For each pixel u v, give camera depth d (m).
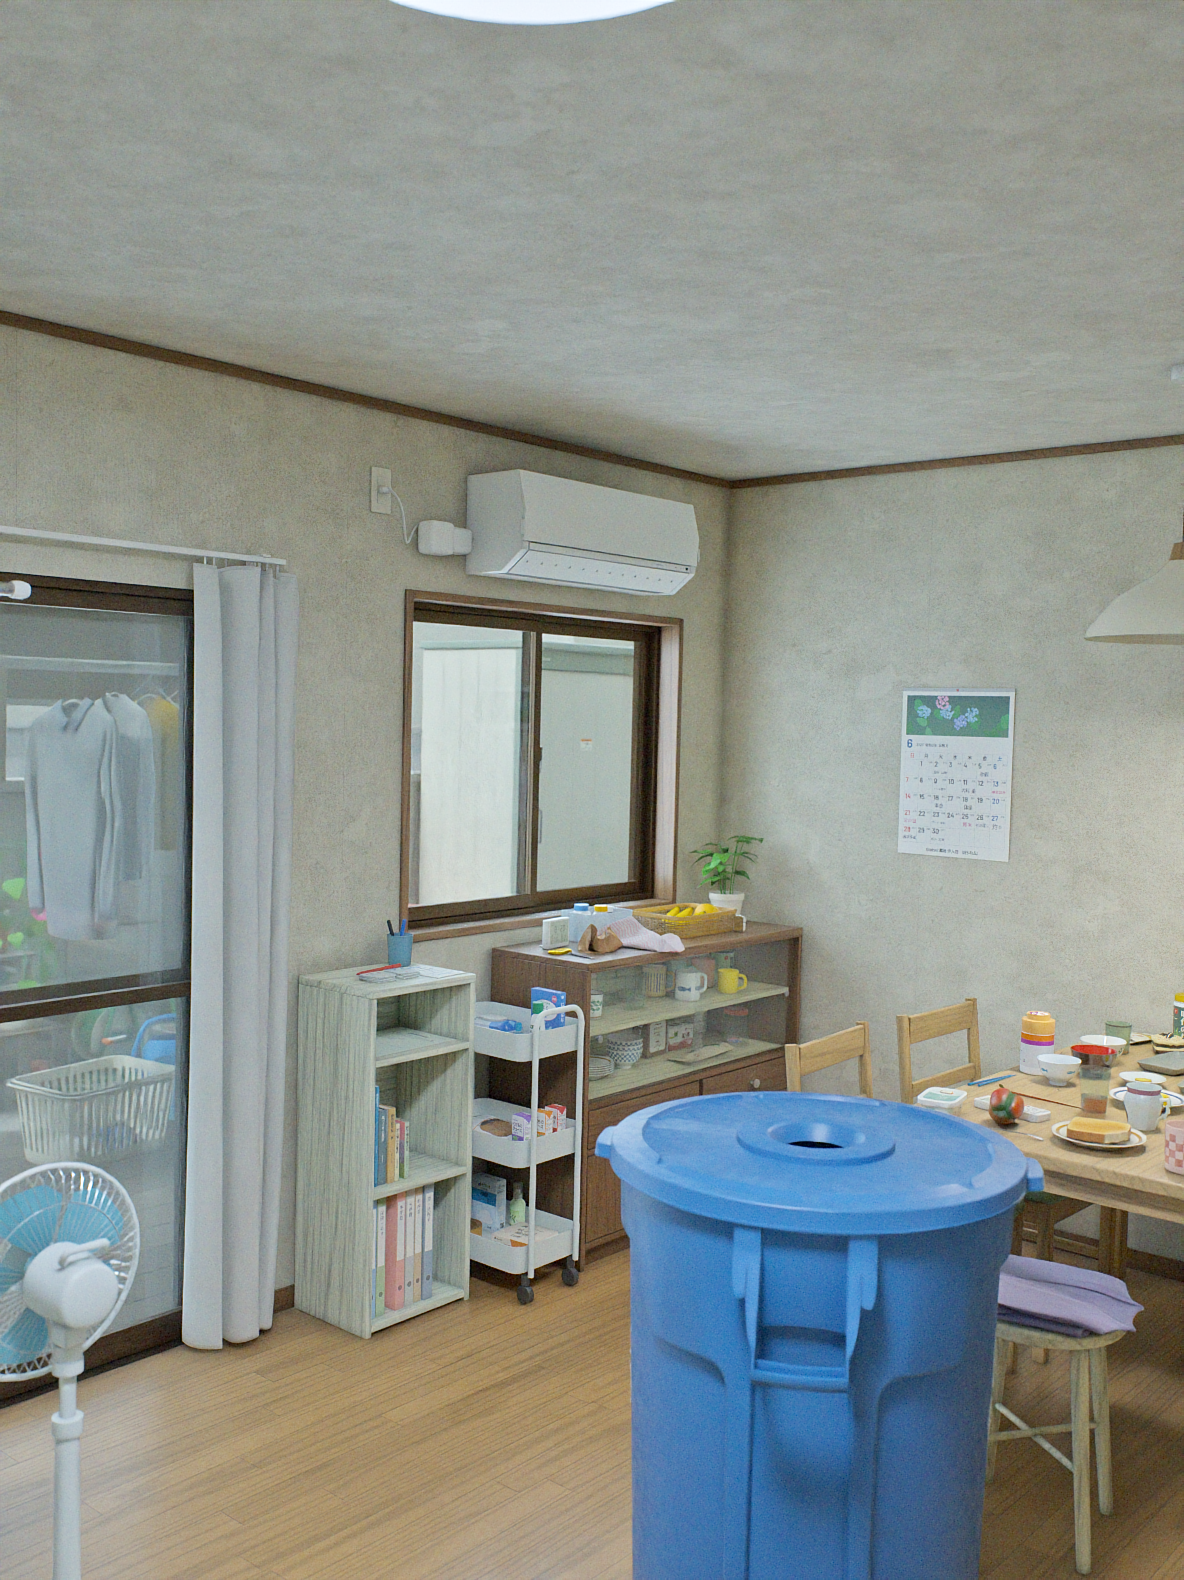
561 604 4.563
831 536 4.931
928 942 4.735
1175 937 4.228
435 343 3.352
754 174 2.266
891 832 4.812
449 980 3.863
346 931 3.982
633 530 4.440
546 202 2.413
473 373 3.639
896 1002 4.815
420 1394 3.423
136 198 2.441
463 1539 2.826
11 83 1.999
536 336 3.268
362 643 3.972
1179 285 2.779
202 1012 3.533
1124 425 4.072
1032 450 4.457
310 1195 3.843
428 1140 4.049
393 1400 3.390
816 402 3.874
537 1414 3.339
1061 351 3.288
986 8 1.724
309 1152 3.841
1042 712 4.469
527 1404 3.386
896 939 4.810
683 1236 2.296
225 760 3.588
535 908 4.652
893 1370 2.222
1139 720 4.280
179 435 3.513
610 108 2.034
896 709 4.789
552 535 4.178
